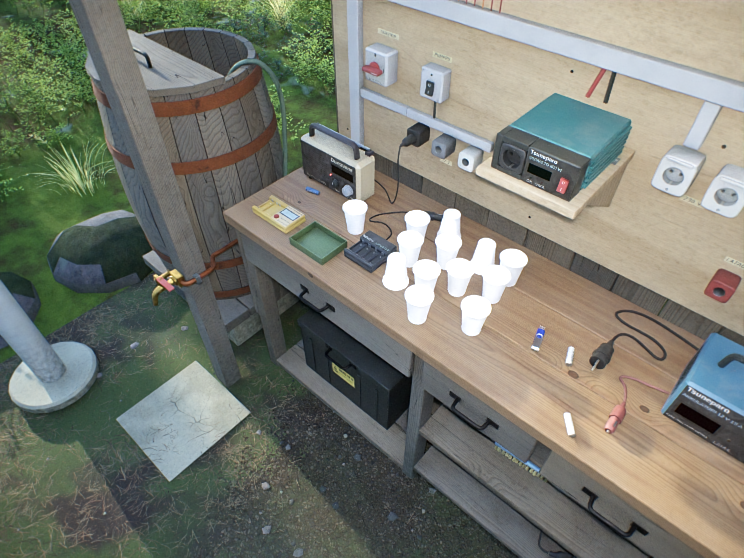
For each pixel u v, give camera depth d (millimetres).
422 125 1453
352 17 1389
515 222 1432
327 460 1848
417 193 1620
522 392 1129
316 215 1541
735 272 1097
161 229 1482
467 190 1486
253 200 1588
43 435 1904
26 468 1817
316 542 1659
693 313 1262
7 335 1777
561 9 1042
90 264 2358
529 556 1534
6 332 1767
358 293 1326
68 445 1878
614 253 1272
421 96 1409
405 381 1754
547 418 1086
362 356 1748
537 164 969
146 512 1718
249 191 1717
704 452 1037
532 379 1152
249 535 1672
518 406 1105
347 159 1485
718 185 976
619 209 1198
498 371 1166
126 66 1136
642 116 1050
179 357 2148
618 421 1061
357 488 1780
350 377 1831
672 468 1013
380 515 1719
